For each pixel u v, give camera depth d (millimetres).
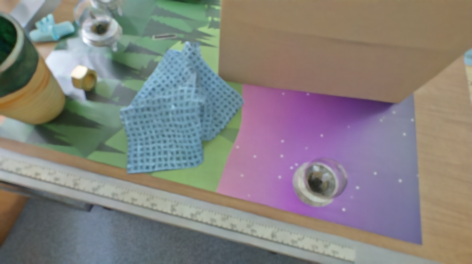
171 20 370
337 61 268
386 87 307
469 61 514
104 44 307
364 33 230
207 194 275
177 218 248
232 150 297
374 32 228
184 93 258
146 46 348
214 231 246
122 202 250
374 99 334
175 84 295
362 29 227
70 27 339
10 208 1013
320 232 253
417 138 321
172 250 1054
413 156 310
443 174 304
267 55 272
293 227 253
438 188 297
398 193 290
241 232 247
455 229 279
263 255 1070
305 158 299
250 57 281
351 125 321
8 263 995
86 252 1029
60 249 1027
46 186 252
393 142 316
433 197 292
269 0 213
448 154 315
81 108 304
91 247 1037
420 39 233
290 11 219
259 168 290
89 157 281
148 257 1037
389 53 251
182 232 1084
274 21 230
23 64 220
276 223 253
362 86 308
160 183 276
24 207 1080
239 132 306
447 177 303
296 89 330
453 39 232
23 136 286
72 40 343
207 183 279
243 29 247
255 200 275
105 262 1020
